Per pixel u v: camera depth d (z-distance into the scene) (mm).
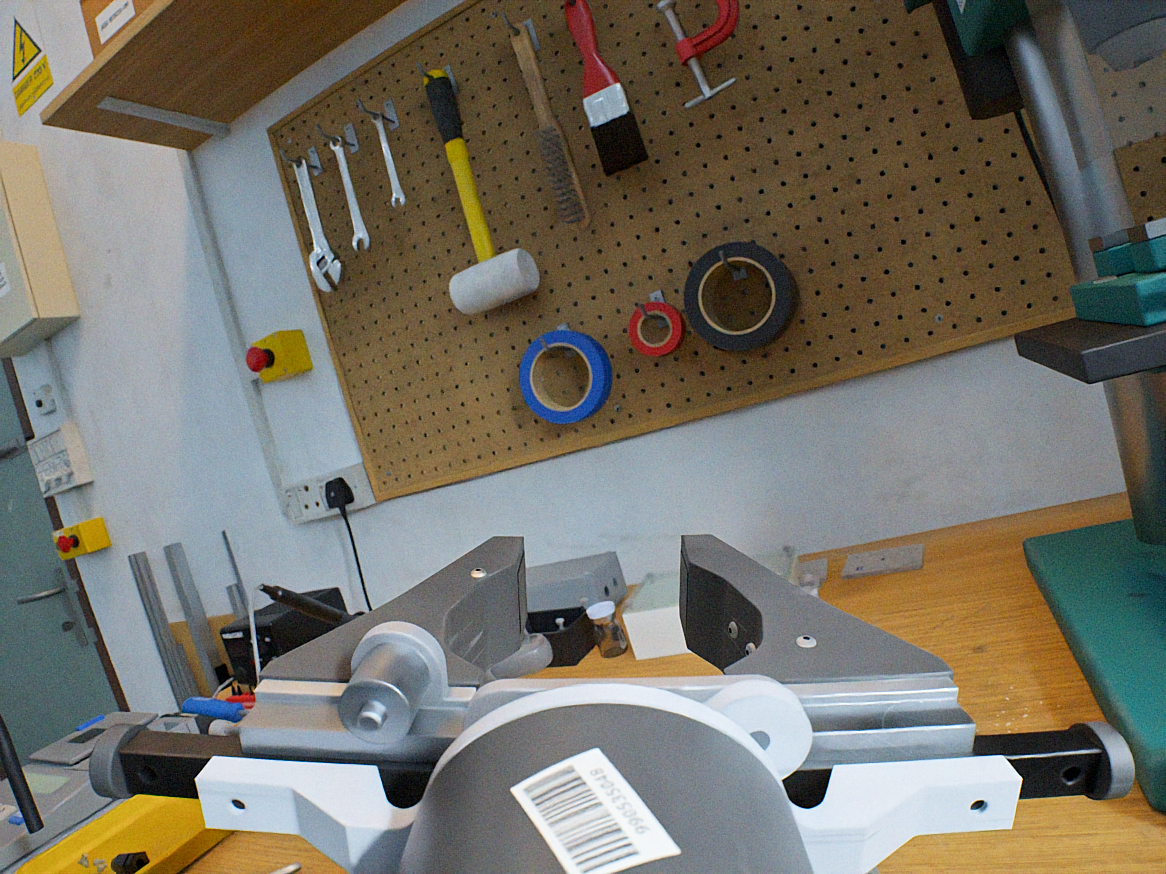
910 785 101
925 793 101
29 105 1287
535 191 861
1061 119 441
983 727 382
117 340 1279
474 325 929
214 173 1101
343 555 1119
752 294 778
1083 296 375
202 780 104
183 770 111
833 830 94
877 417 759
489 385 935
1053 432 688
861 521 785
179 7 759
